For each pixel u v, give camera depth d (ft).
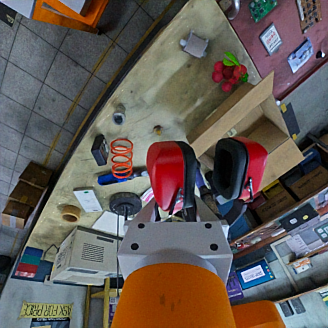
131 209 2.450
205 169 2.307
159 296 0.227
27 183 4.608
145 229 0.444
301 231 5.946
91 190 2.157
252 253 7.592
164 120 1.699
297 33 1.589
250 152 0.670
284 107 5.113
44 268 3.865
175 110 1.638
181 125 1.770
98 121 1.585
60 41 3.061
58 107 4.077
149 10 2.963
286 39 1.633
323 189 4.882
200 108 1.659
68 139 4.801
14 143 4.503
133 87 1.417
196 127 1.796
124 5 2.832
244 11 1.414
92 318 3.823
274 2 1.357
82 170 1.980
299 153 1.584
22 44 2.916
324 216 5.892
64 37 3.026
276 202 7.335
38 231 2.849
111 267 2.737
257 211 7.885
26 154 4.858
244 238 6.593
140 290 0.248
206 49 1.267
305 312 4.911
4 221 3.928
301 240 6.219
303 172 6.723
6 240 8.617
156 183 0.632
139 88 1.432
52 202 2.311
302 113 5.401
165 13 3.038
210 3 1.029
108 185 2.233
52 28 2.858
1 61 3.021
